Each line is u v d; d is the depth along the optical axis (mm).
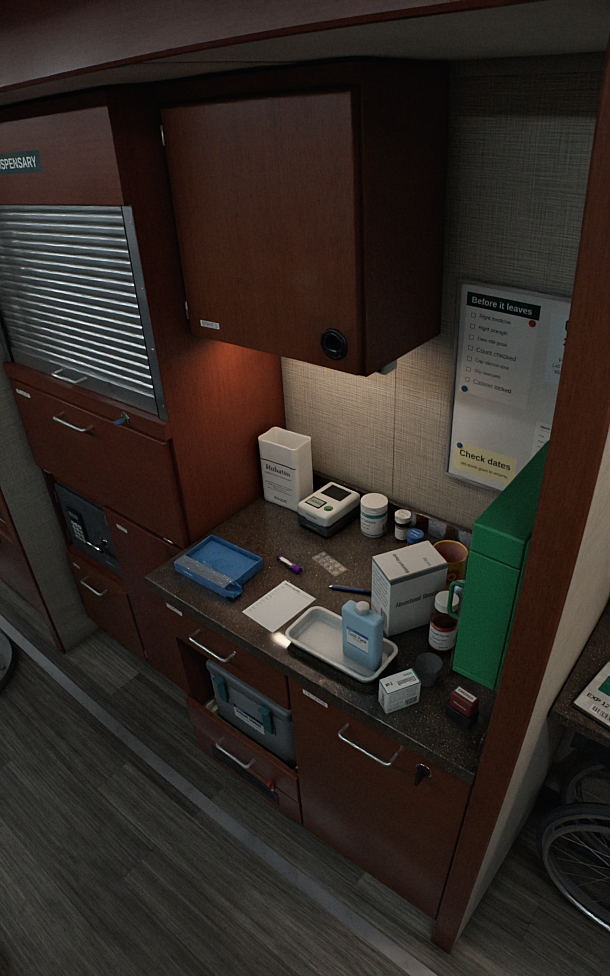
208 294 1348
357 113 934
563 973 1499
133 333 1457
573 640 1029
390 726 1189
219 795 2029
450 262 1282
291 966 1567
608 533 927
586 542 769
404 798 1324
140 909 1714
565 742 1729
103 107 1105
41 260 1577
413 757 1219
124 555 2030
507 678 911
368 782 1396
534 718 979
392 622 1363
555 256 1130
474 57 985
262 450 1766
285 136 1023
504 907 1652
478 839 1179
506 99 1042
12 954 1615
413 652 1343
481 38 690
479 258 1235
